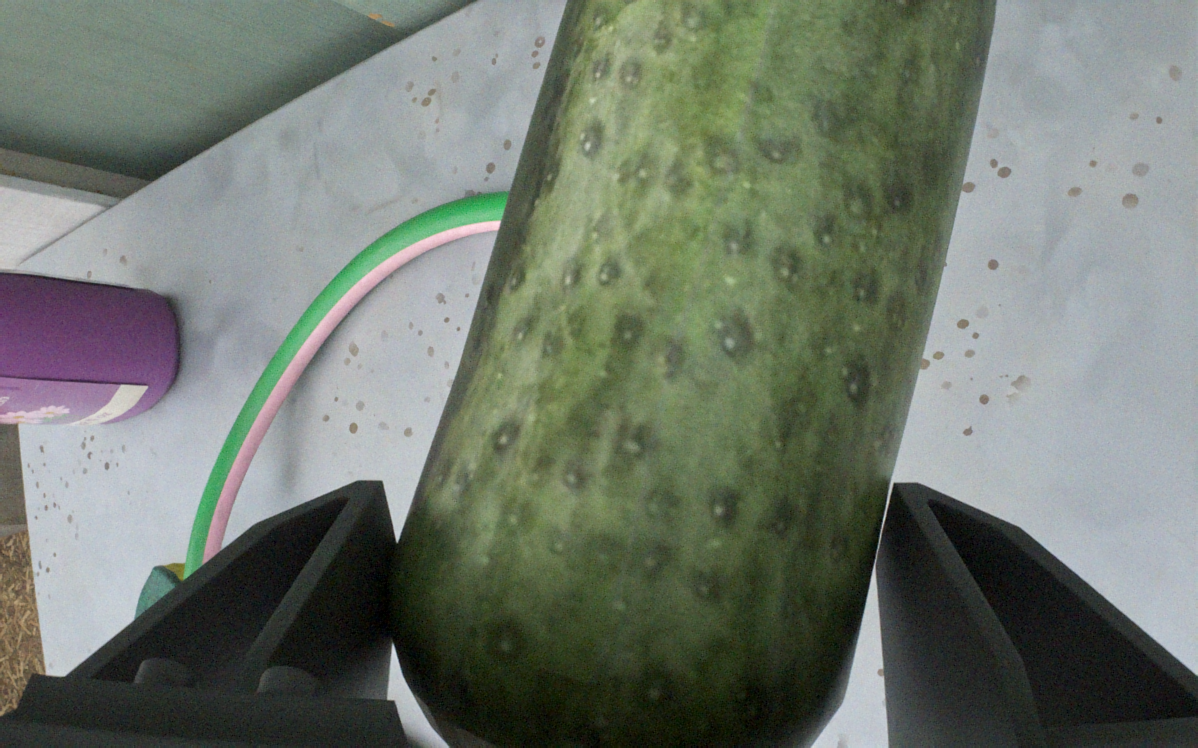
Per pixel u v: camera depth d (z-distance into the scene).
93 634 0.539
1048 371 0.300
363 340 0.441
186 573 0.438
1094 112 0.296
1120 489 0.287
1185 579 0.276
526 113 0.404
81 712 0.056
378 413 0.435
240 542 0.105
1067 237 0.299
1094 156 0.296
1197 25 0.280
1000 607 0.107
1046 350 0.301
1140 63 0.289
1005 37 0.311
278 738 0.055
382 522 0.119
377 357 0.437
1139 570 0.283
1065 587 0.097
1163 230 0.284
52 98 0.478
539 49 0.403
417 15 0.448
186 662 0.102
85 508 0.546
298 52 0.492
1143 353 0.286
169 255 0.516
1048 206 0.302
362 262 0.424
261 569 0.107
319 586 0.095
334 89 0.460
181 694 0.057
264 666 0.081
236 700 0.057
